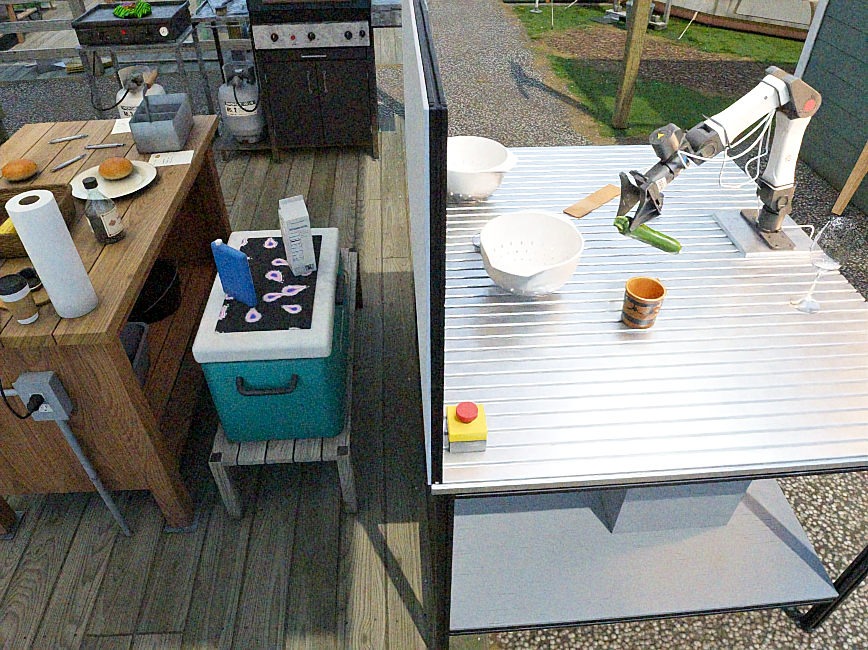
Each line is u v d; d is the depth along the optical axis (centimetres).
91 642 165.3
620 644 166.1
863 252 314.6
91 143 211.3
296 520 196.0
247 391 163.0
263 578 180.6
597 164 201.4
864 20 334.2
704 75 524.9
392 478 208.1
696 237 168.1
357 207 347.0
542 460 111.0
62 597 175.0
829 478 207.2
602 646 165.8
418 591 177.9
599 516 171.2
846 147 356.7
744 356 131.2
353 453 216.1
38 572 180.7
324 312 168.3
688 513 162.9
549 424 116.9
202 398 235.8
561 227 149.1
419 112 74.8
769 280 152.4
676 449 112.3
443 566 128.9
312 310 168.6
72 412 157.4
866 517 195.3
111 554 186.1
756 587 154.7
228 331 161.7
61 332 134.5
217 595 176.4
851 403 120.7
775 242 161.0
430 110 63.8
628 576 157.6
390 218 337.8
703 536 166.1
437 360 87.9
